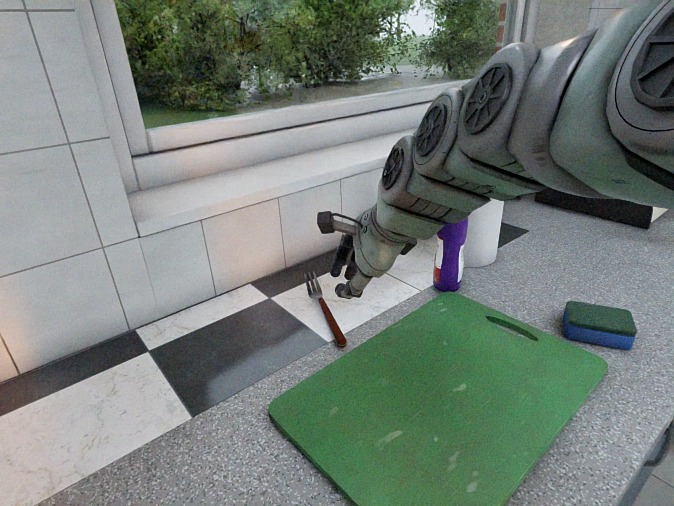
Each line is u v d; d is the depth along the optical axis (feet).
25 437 1.666
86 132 1.841
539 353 1.920
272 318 2.305
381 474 1.426
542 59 0.795
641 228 3.116
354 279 1.835
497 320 2.174
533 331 2.060
